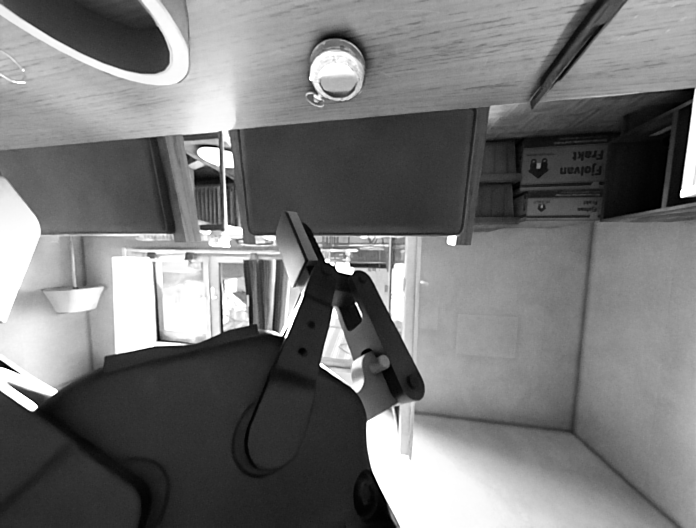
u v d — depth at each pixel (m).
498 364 1.925
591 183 1.379
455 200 0.302
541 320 1.843
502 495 1.357
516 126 1.301
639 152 1.214
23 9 0.109
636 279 1.434
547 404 1.886
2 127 0.248
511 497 1.346
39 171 0.364
